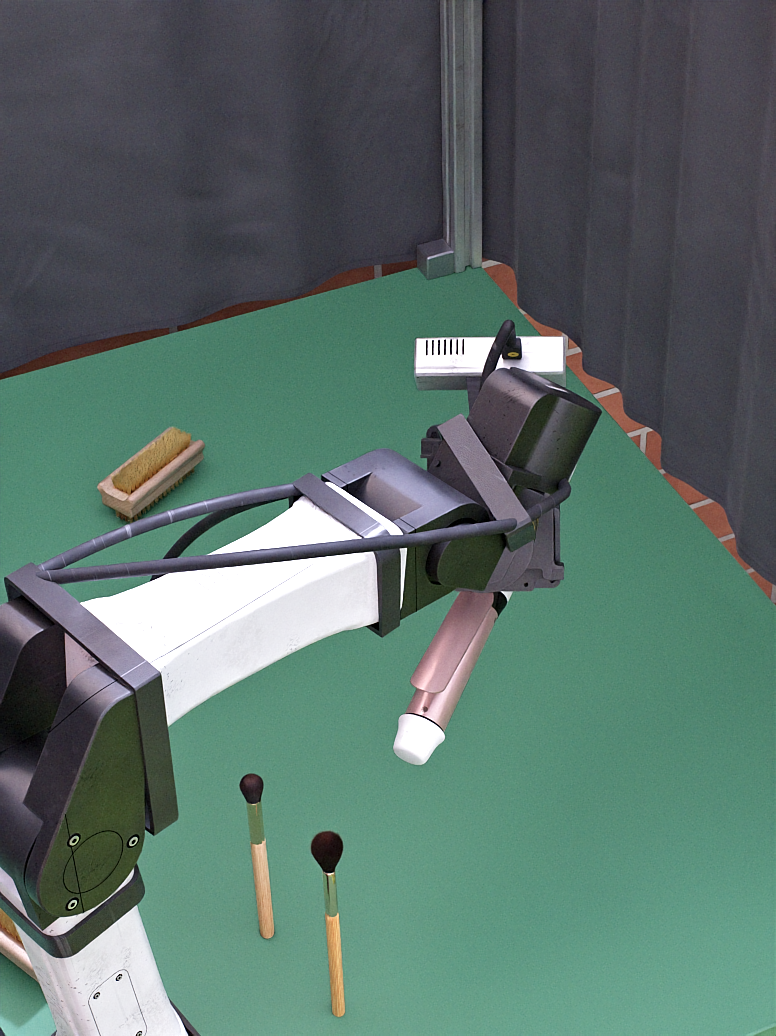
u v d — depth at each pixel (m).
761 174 1.451
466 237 1.941
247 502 1.003
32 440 1.772
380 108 1.859
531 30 1.709
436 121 1.885
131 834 0.929
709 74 1.452
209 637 0.936
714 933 1.337
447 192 1.914
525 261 1.865
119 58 1.710
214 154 1.812
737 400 1.591
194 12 1.715
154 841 1.414
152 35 1.704
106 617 0.926
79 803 0.890
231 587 0.953
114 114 1.744
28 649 0.910
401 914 1.358
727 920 1.345
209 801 1.441
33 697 0.928
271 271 1.909
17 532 1.677
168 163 1.787
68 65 1.702
